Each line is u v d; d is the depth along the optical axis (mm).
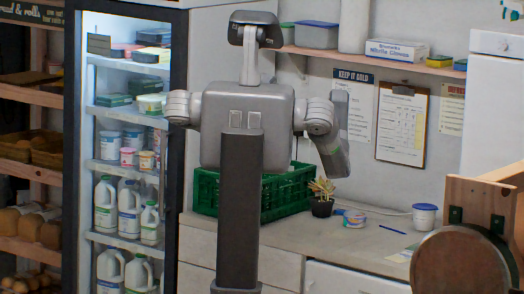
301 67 5551
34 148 6028
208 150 4361
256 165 4252
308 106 4401
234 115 4316
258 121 4320
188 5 5107
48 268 6658
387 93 5358
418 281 2550
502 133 4377
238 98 4317
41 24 5795
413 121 5307
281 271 4988
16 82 6021
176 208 5246
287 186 5221
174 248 5277
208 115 4337
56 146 6139
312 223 5184
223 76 5355
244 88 4352
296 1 5566
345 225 5155
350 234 5061
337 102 4870
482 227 2508
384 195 5455
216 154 4361
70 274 5641
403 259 4779
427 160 5314
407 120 5323
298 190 5308
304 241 4947
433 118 5271
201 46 5211
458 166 5238
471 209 2527
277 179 5158
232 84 4413
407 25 5277
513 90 4332
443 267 2514
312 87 5582
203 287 5221
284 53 5639
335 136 4463
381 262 4739
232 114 4316
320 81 5555
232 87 4360
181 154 5217
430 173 5315
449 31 5174
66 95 5496
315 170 5366
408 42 5195
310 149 5634
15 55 9788
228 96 4320
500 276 2445
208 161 4368
